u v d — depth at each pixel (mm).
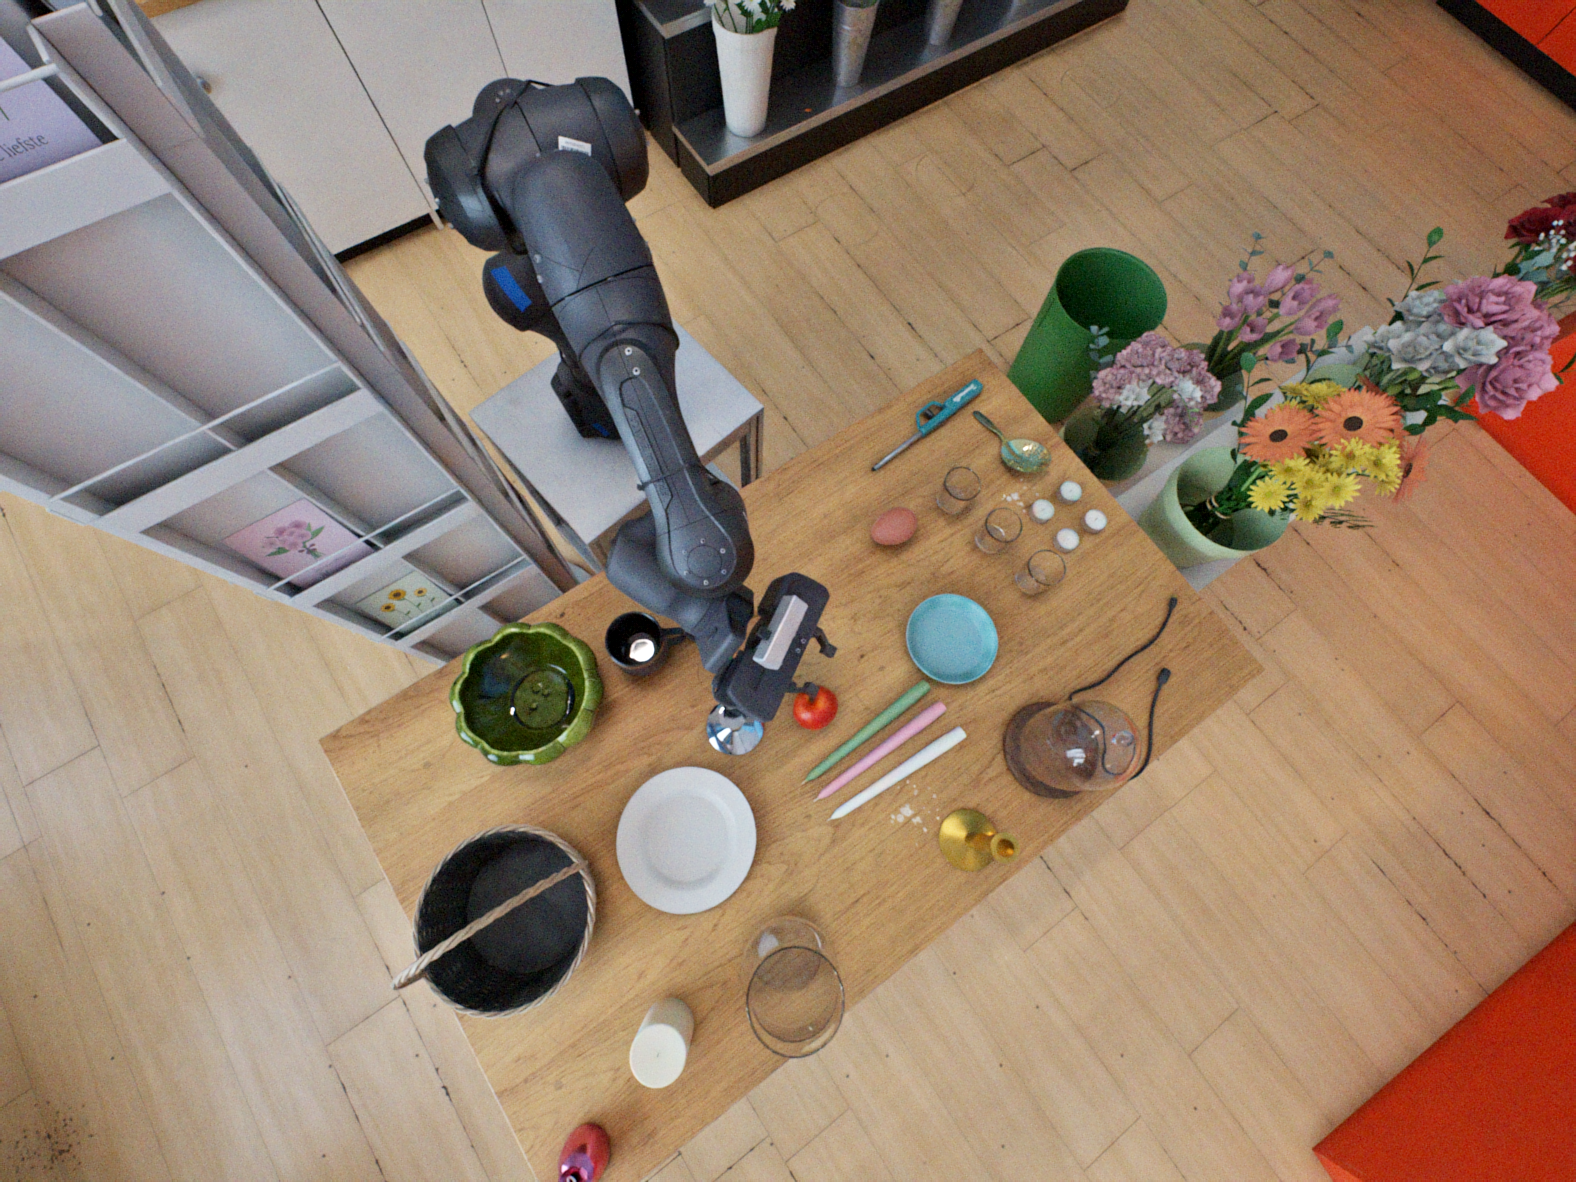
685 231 2163
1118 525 1055
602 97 575
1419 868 1685
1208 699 979
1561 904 1677
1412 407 995
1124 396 1229
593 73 1976
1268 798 1718
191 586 1742
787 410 1985
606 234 543
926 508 1047
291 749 1636
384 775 891
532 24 1779
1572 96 2525
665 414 566
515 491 1408
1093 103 2426
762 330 2065
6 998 1455
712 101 2085
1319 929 1631
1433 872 1684
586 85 574
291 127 1658
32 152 385
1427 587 1918
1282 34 2587
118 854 1549
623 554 689
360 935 1525
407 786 889
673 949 847
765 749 926
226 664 1688
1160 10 2593
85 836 1557
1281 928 1627
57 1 376
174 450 608
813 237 2181
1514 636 1886
